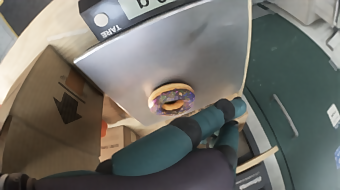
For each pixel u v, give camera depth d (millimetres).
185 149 57
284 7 779
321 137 228
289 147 332
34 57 243
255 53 731
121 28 201
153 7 184
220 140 72
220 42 228
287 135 371
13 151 88
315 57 455
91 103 297
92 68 229
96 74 240
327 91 308
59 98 213
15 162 82
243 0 172
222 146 64
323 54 414
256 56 715
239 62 272
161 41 213
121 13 184
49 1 822
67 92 239
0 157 160
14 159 83
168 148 54
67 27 219
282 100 481
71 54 260
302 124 346
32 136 130
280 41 682
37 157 118
